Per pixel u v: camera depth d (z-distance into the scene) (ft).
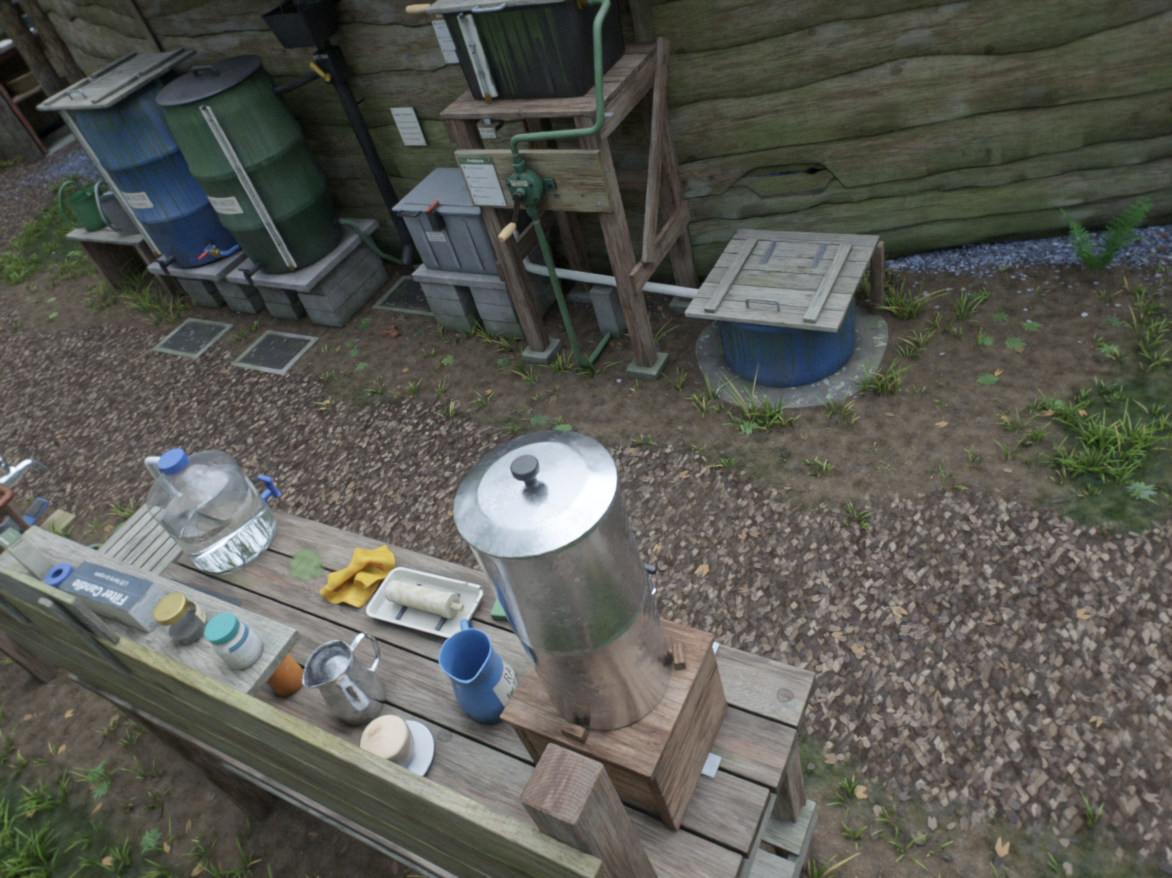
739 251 11.207
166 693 4.575
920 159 11.142
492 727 5.475
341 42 12.848
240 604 6.807
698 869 4.564
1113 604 7.800
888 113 10.776
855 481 9.548
